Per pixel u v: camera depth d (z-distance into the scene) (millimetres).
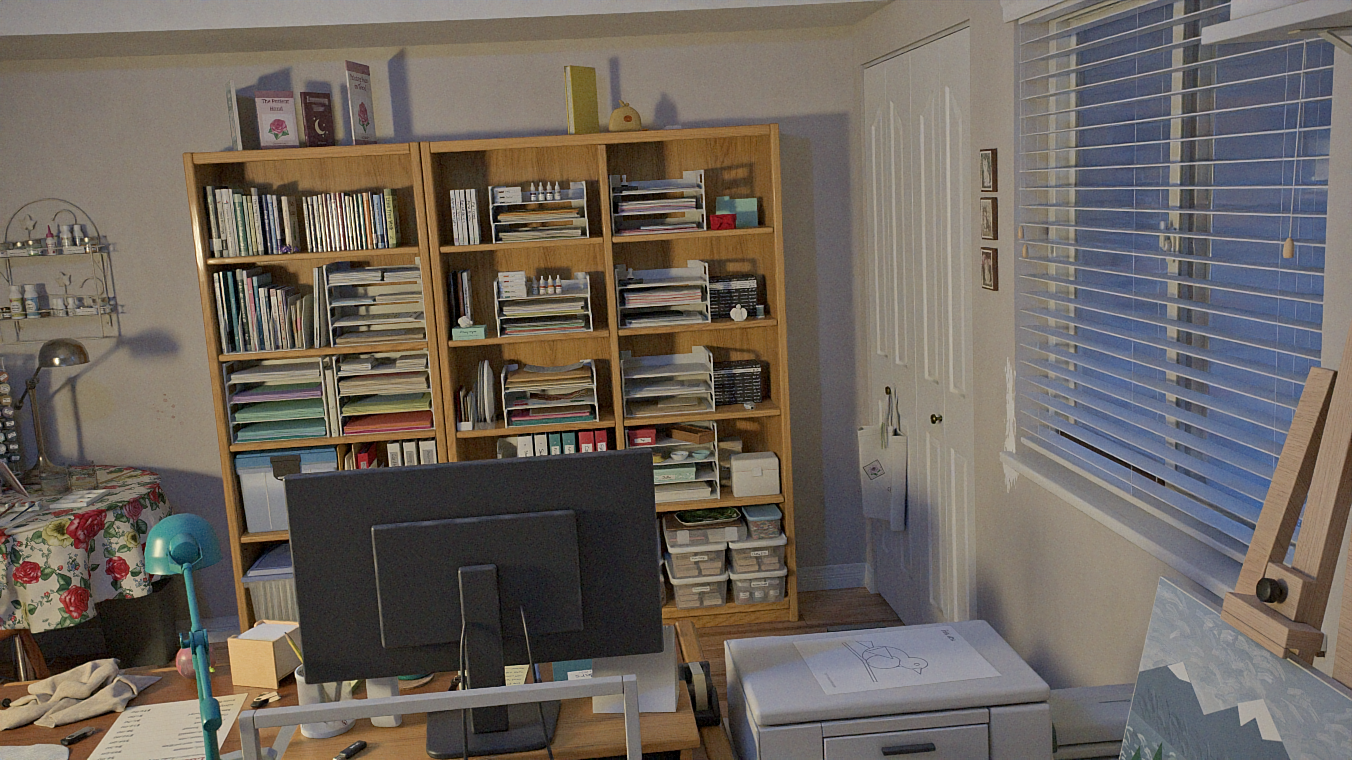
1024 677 1838
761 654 1978
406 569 1748
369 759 1749
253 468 4210
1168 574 2304
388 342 4194
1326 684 1249
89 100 4246
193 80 4265
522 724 1805
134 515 3834
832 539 4750
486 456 4548
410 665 1786
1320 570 1313
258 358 4122
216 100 4282
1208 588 2102
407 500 1746
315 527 1740
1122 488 2518
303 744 1811
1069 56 2865
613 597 1797
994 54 3021
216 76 4269
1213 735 1425
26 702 2239
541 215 4148
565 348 4509
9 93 4221
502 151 4372
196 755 2006
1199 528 2224
